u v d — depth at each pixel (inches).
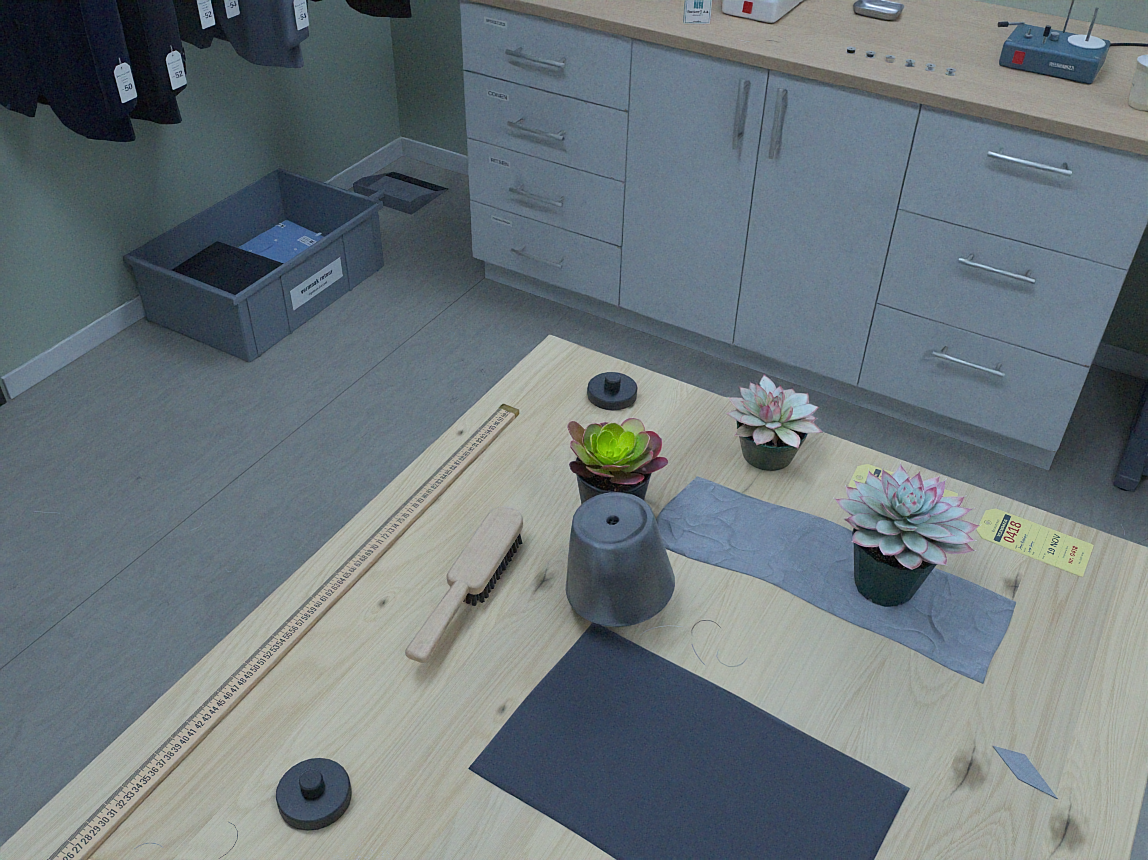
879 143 96.62
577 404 58.79
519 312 128.58
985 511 52.95
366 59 145.58
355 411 114.17
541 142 115.51
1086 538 51.69
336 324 126.14
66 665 88.86
